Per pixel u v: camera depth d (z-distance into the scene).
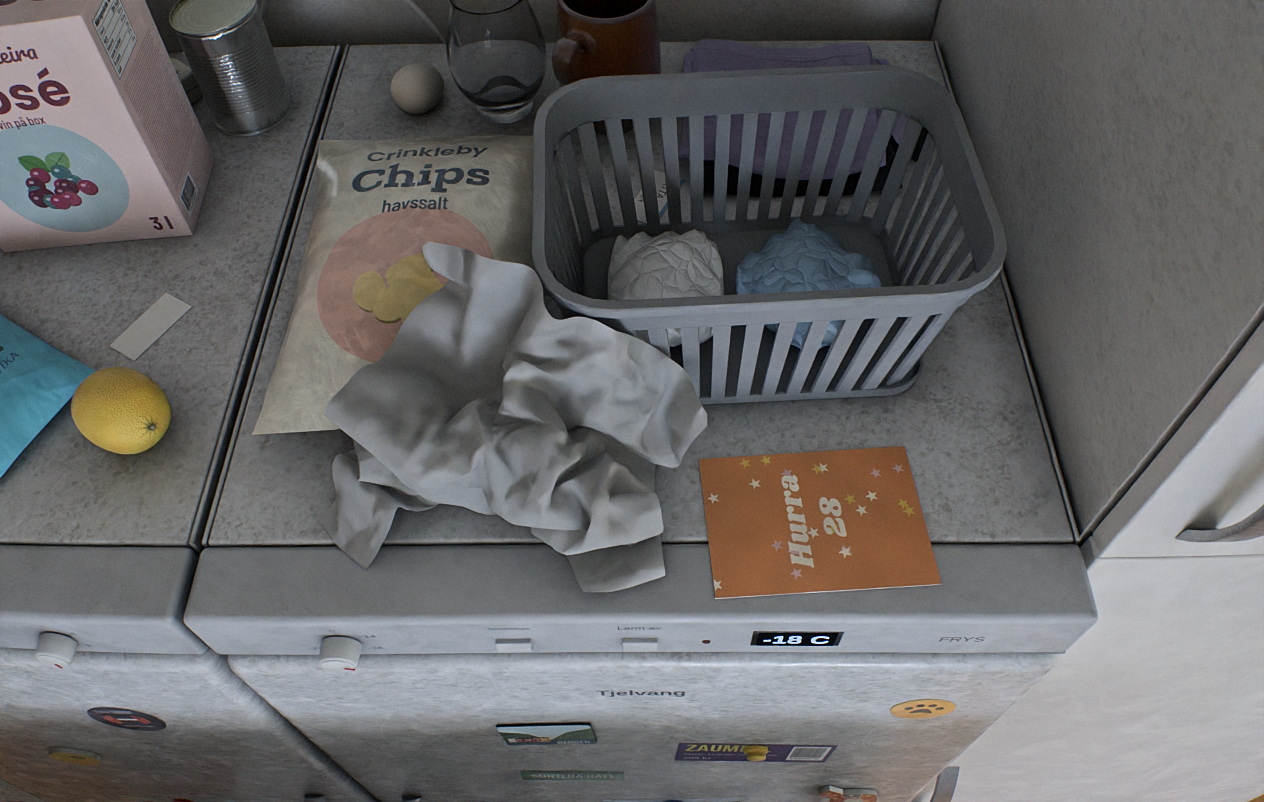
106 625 0.600
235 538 0.627
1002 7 0.759
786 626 0.600
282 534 0.629
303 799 1.002
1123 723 0.938
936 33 0.940
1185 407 0.505
